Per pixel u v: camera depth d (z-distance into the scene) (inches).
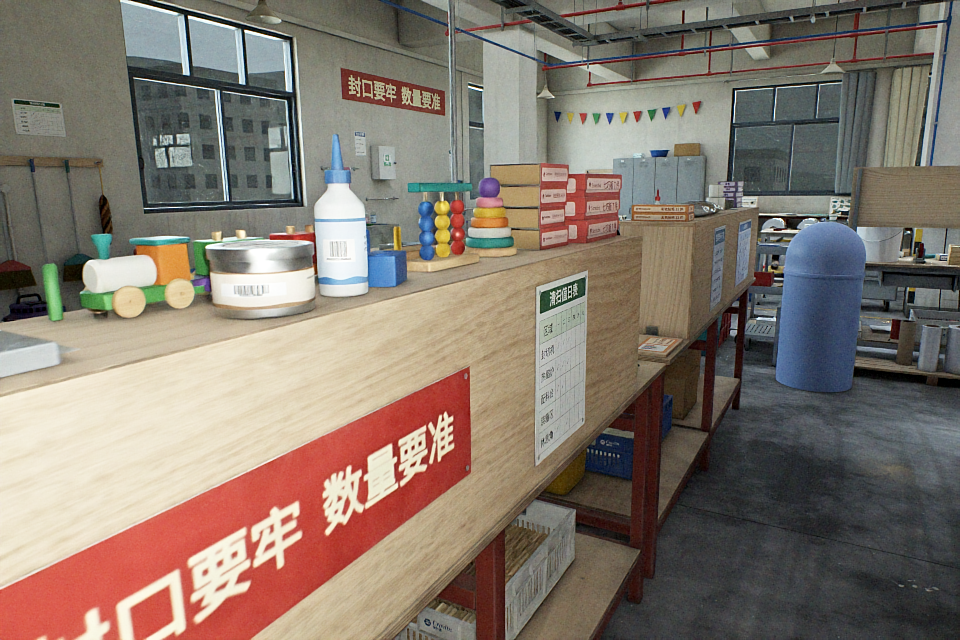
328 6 292.31
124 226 219.28
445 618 56.14
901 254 188.27
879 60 394.42
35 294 184.31
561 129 503.15
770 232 268.51
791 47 416.27
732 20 245.18
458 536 35.89
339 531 26.77
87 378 17.26
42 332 22.59
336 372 25.87
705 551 91.25
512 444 40.96
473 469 36.71
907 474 114.63
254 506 22.63
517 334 40.14
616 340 58.21
